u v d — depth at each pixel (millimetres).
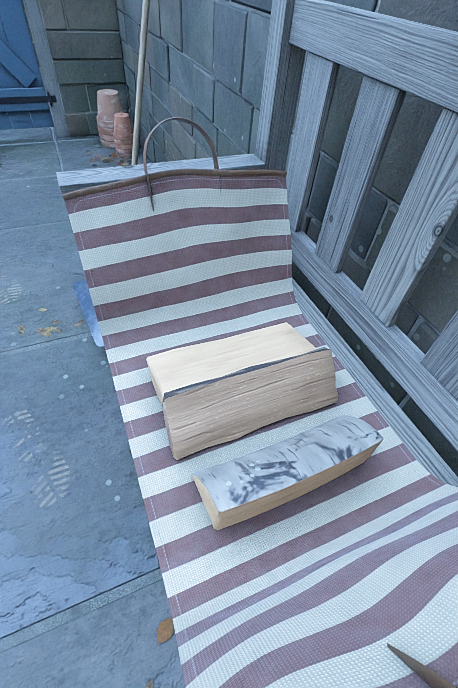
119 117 2088
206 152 1367
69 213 552
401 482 494
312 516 460
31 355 1161
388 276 550
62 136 2401
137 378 589
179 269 633
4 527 825
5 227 1642
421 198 465
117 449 968
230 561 418
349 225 602
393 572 302
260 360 557
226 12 964
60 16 1990
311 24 563
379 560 326
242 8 905
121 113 2128
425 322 624
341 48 520
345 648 241
